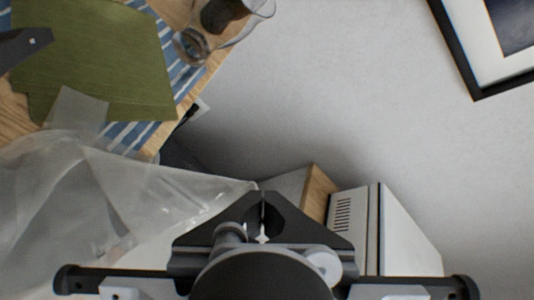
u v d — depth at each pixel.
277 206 0.170
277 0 0.565
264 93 0.753
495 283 1.102
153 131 0.330
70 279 0.114
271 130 0.849
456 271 1.123
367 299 0.101
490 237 0.903
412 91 0.619
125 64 0.325
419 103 0.635
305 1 0.550
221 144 0.976
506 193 0.749
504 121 0.604
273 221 0.172
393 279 0.113
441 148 0.707
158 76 0.355
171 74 0.376
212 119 0.894
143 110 0.327
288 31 0.606
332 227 0.737
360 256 0.623
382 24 0.538
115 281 0.110
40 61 0.260
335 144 0.811
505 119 0.600
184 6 0.439
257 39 0.642
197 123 0.931
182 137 1.016
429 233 0.989
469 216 0.860
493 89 0.541
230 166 1.059
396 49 0.564
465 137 0.662
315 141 0.826
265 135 0.873
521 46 0.484
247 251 0.093
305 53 0.632
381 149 0.771
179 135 1.013
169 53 0.385
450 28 0.488
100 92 0.293
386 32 0.546
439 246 1.029
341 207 0.761
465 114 0.620
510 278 1.043
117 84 0.310
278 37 0.623
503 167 0.691
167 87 0.362
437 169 0.762
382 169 0.826
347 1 0.527
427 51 0.548
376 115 0.695
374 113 0.692
